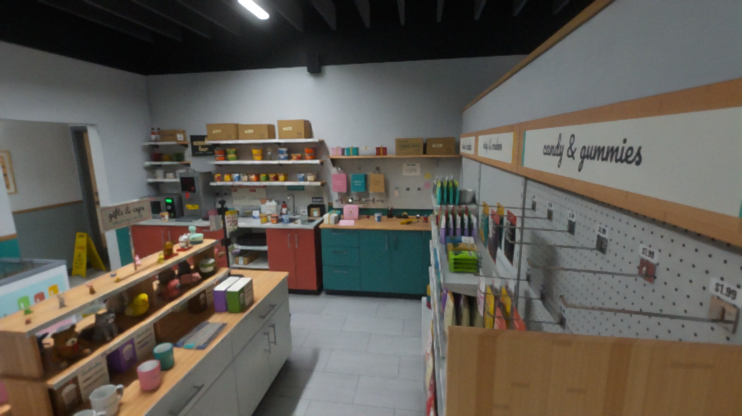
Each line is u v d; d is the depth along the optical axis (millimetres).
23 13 3157
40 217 4523
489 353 371
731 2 521
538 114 1379
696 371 340
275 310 2535
